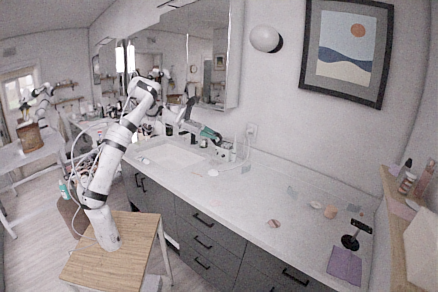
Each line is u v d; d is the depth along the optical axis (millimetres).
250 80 977
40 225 1704
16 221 1421
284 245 611
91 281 571
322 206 803
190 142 1404
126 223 856
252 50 877
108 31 1789
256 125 1076
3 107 2943
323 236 639
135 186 1323
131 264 664
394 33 368
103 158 548
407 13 269
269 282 717
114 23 1633
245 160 1152
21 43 1483
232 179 987
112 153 560
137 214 917
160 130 1774
